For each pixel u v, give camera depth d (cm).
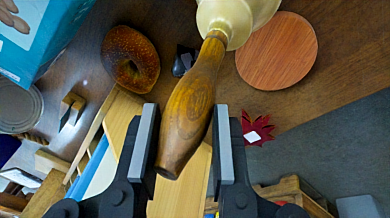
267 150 164.2
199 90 10.1
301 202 169.1
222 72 30.1
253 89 31.1
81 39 31.5
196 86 10.2
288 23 22.2
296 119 33.5
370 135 129.6
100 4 26.7
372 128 125.3
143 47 27.2
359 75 25.9
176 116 9.3
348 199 189.9
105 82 37.3
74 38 31.6
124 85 33.0
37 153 66.8
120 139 32.4
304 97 30.1
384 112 115.5
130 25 27.9
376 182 162.4
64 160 70.4
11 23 20.1
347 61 25.0
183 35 27.2
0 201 159.6
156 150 9.9
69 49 33.5
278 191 182.3
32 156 74.1
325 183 179.7
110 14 27.4
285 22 22.2
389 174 152.2
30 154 73.0
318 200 197.9
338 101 29.3
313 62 24.7
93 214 7.3
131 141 9.1
